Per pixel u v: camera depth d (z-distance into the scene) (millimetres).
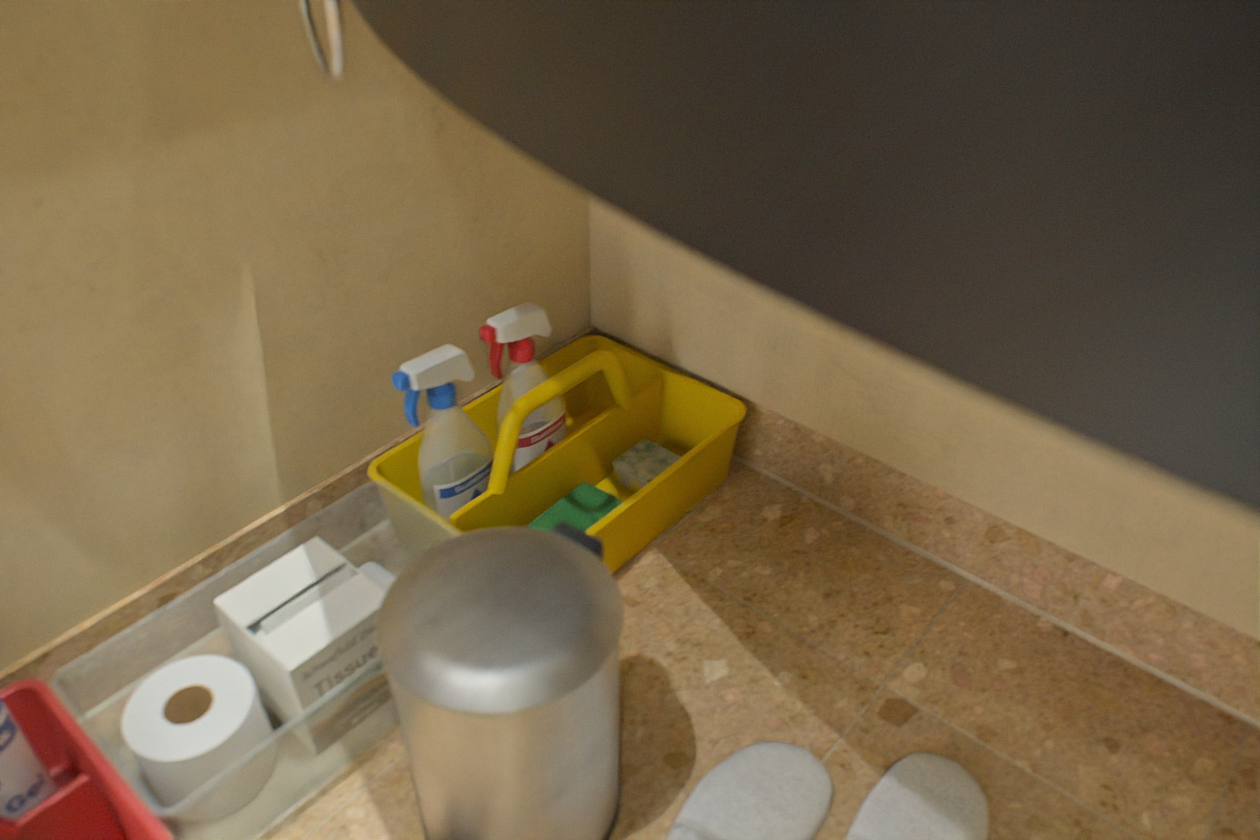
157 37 744
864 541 1152
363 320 1024
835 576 1106
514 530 780
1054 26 256
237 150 835
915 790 847
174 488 925
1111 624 1008
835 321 358
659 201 409
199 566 978
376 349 1055
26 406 782
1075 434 305
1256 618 891
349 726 926
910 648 1024
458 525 1035
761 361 1159
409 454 1122
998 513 1033
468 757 686
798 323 1094
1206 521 880
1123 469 912
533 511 1136
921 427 1048
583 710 694
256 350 935
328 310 983
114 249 786
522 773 699
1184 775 901
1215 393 269
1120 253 270
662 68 375
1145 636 987
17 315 747
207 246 850
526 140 483
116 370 830
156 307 836
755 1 326
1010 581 1071
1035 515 1002
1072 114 263
